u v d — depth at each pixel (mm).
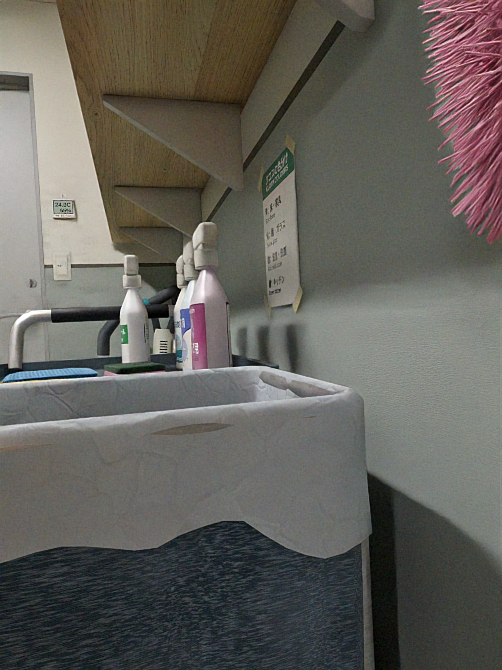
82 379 480
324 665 291
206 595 270
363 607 301
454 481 324
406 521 386
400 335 380
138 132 898
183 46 632
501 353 276
